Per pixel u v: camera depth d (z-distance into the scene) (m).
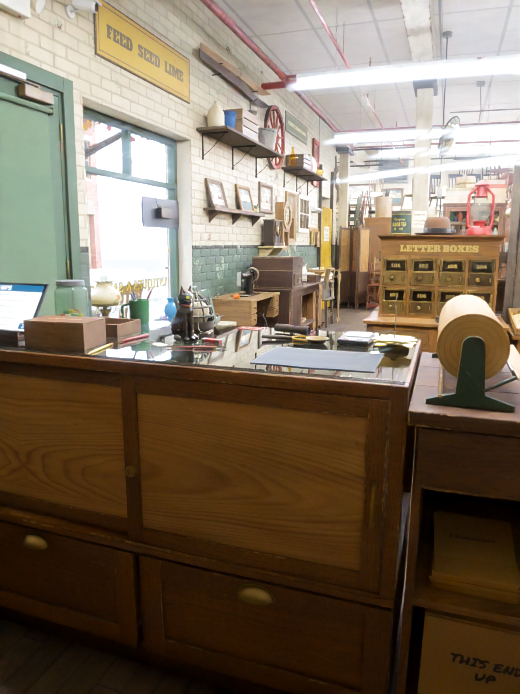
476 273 3.136
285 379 1.206
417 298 3.554
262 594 1.311
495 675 1.255
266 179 6.548
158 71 3.987
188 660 1.449
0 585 1.670
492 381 1.343
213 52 4.748
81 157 3.247
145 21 3.793
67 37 3.040
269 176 6.643
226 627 1.394
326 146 9.539
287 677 1.348
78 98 3.177
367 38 5.480
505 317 3.344
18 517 1.575
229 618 1.386
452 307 1.342
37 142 2.870
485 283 3.130
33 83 2.820
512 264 3.277
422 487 1.164
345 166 10.517
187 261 4.812
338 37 5.464
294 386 1.201
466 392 1.120
